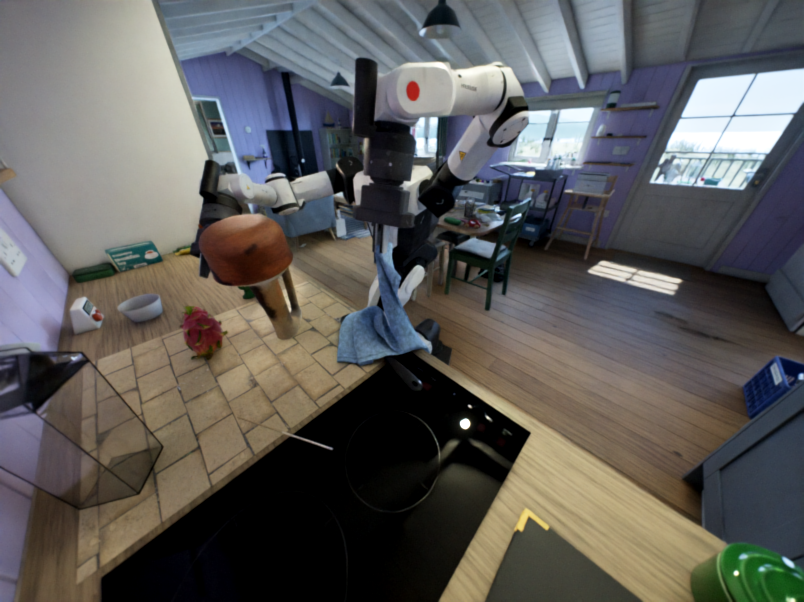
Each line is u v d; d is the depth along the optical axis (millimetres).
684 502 1096
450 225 1969
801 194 2349
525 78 3322
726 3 1891
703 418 1416
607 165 3169
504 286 2477
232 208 670
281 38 3380
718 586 259
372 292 1127
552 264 3103
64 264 942
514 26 2352
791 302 2105
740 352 1839
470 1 2321
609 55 2628
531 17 2355
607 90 2890
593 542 322
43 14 747
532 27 2468
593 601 269
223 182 674
